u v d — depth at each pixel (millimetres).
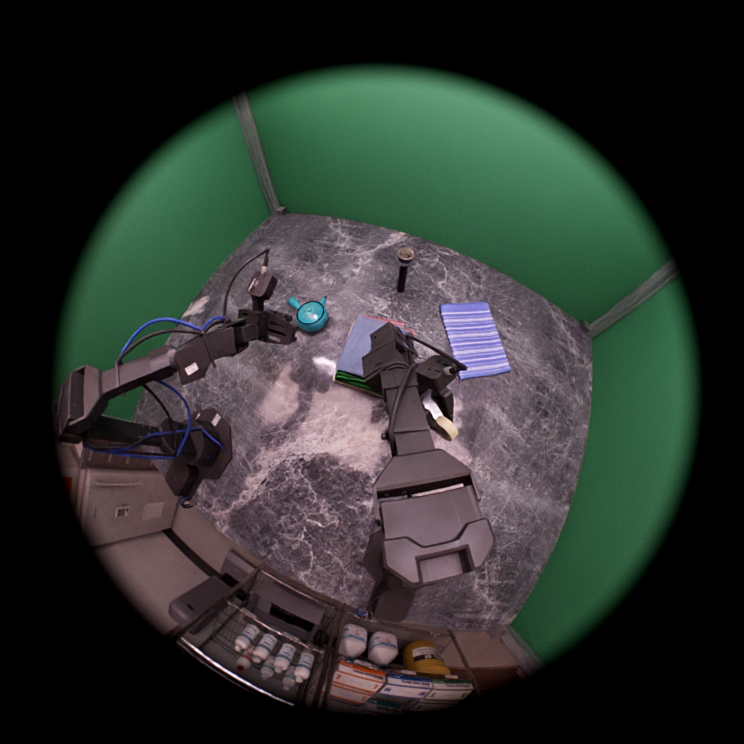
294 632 806
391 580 327
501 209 486
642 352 366
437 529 170
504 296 685
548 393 591
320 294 671
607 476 392
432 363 338
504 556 461
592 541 330
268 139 438
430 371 326
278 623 827
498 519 495
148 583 537
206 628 541
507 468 533
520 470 531
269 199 720
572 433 555
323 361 610
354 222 782
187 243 521
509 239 571
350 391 588
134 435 277
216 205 530
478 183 442
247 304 667
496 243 615
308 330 605
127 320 426
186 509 1179
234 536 472
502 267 695
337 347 621
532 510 496
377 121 345
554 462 532
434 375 315
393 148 428
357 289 676
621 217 250
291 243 749
